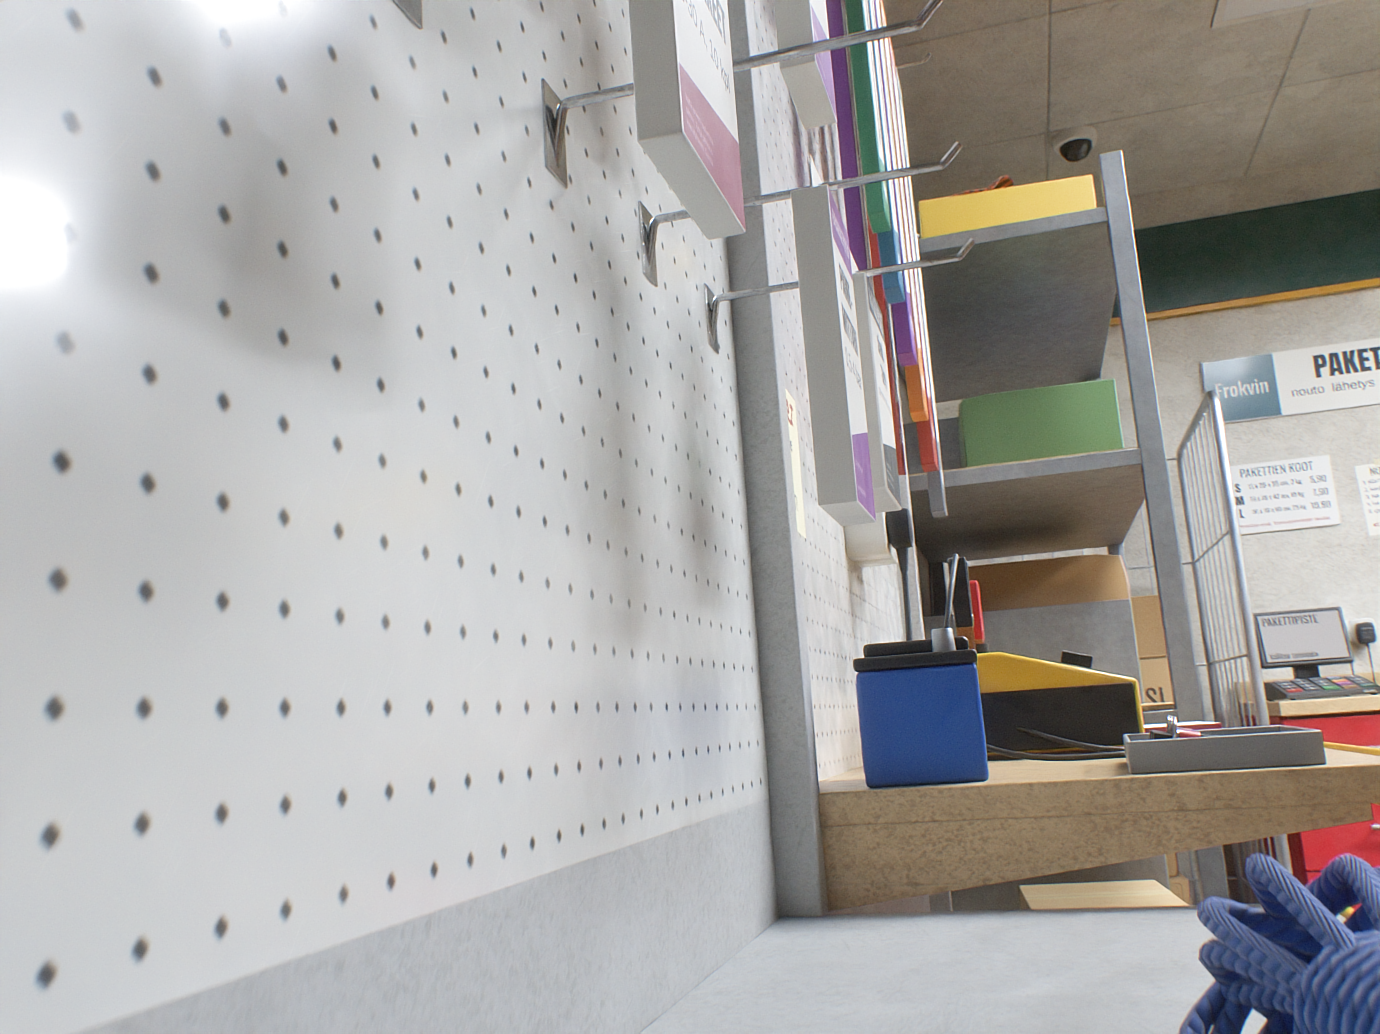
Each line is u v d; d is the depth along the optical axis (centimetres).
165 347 27.3
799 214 61.3
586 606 51.5
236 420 29.5
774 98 118.1
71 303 24.7
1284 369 354.5
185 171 28.8
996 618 230.0
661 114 33.3
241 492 29.4
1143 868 215.8
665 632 62.2
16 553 22.6
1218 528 353.6
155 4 28.4
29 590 22.8
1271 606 346.2
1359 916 38.4
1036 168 352.0
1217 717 335.4
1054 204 202.2
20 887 21.8
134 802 24.8
